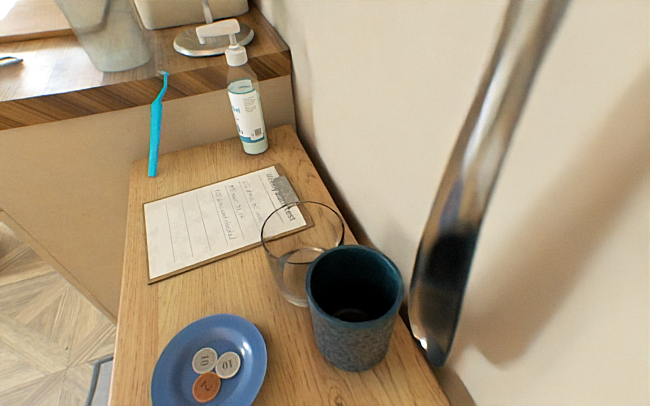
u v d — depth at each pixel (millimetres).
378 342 277
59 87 549
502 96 124
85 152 615
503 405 269
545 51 102
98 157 627
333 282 327
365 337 261
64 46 675
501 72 121
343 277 327
